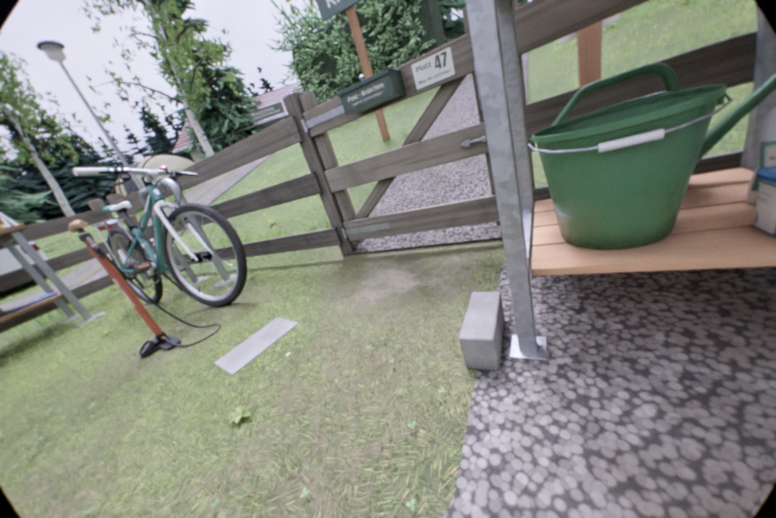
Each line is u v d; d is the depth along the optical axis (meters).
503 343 0.736
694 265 0.489
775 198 0.460
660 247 0.546
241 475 0.614
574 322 0.727
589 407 0.527
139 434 0.836
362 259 1.644
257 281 1.843
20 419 1.129
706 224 0.571
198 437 0.754
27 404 1.230
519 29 0.929
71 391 1.219
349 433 0.630
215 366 1.055
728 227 0.543
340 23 5.181
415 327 0.914
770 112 0.523
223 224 1.449
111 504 0.649
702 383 0.509
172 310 1.841
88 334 1.906
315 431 0.662
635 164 0.486
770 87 0.622
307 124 1.443
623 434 0.473
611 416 0.502
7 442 1.004
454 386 0.662
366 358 0.847
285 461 0.613
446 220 1.367
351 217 1.632
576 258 0.599
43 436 0.975
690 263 0.490
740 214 0.567
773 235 0.477
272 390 0.820
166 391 1.000
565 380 0.589
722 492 0.380
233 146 1.723
